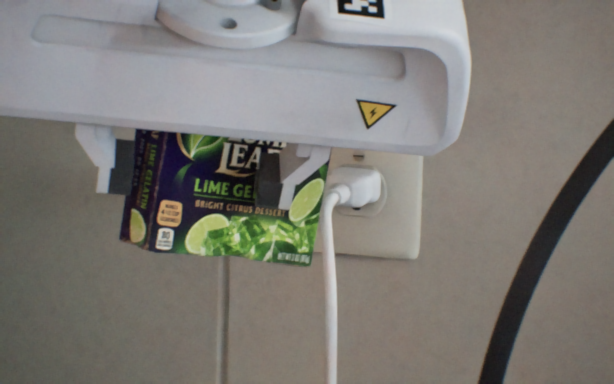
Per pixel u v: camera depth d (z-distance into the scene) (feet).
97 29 2.234
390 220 3.266
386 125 2.351
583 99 3.137
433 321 3.290
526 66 3.160
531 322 3.231
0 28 2.215
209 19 2.193
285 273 3.368
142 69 2.271
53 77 2.274
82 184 3.473
